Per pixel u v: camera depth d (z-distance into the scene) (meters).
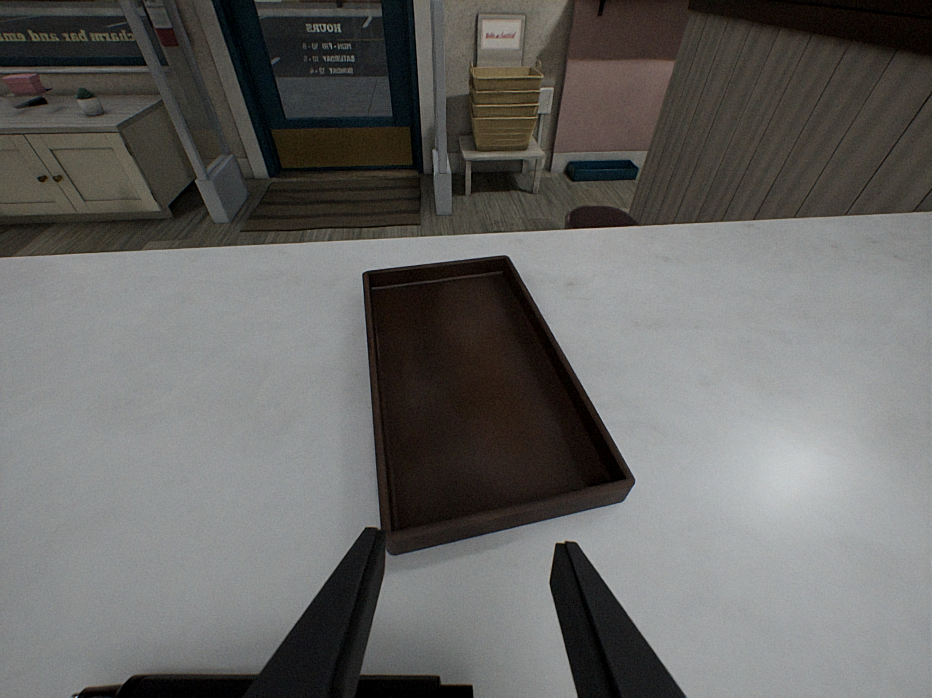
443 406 0.219
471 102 2.057
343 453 0.202
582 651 0.067
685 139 1.250
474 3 1.979
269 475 0.193
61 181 1.839
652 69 2.215
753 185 1.002
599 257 0.338
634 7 2.018
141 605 0.154
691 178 1.232
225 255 0.334
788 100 0.893
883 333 0.272
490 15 2.005
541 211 2.158
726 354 0.256
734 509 0.183
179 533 0.173
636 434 0.212
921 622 0.153
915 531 0.177
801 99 0.863
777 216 0.940
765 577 0.163
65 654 0.143
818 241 0.361
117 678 0.138
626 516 0.181
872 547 0.172
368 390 0.231
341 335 0.265
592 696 0.062
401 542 0.158
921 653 0.146
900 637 0.149
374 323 0.266
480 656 0.144
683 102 1.248
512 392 0.226
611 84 2.245
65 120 1.756
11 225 1.987
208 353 0.252
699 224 0.382
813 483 0.193
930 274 0.325
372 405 0.202
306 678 0.055
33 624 0.149
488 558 0.167
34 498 0.184
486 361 0.243
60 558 0.166
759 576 0.163
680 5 2.032
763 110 0.960
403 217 2.077
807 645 0.147
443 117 1.790
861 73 0.743
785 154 0.909
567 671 0.141
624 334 0.269
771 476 0.195
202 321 0.274
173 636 0.147
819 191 0.836
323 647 0.060
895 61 0.689
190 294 0.295
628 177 2.464
